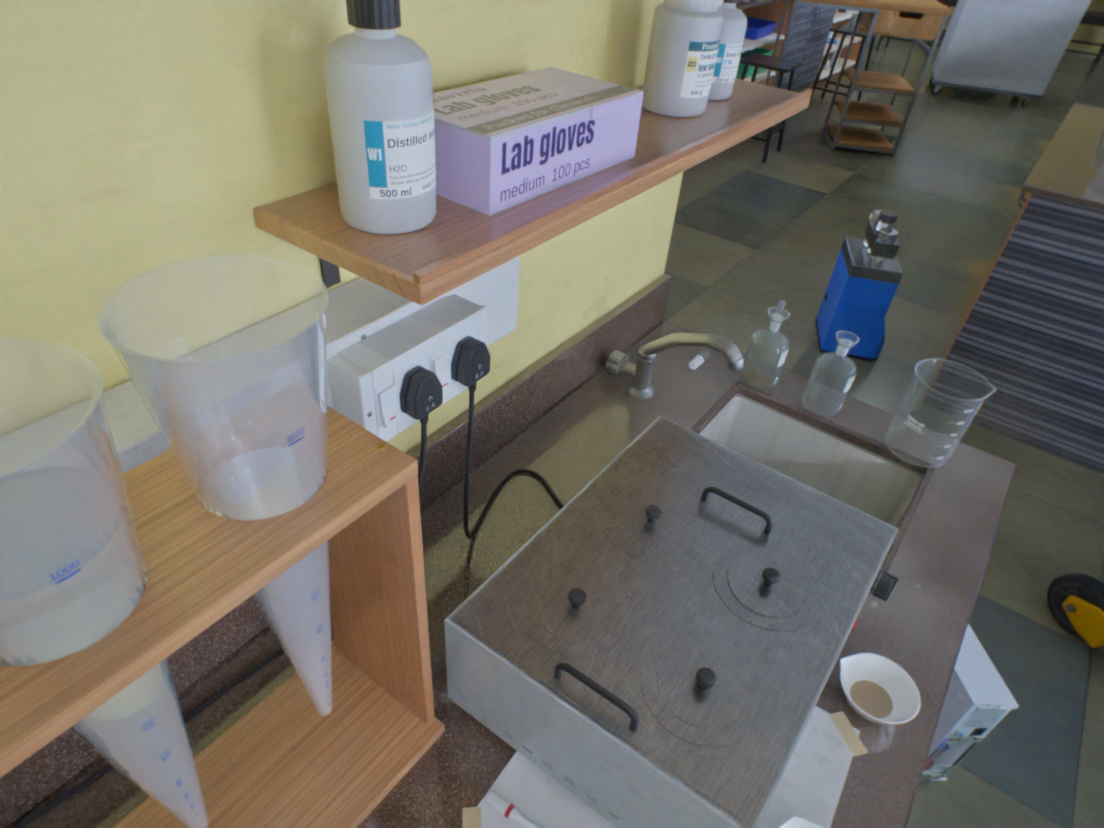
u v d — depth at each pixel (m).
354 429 0.530
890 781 0.740
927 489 1.104
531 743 0.695
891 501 1.223
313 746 0.710
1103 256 2.280
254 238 0.614
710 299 3.419
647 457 0.878
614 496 0.815
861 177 4.994
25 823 0.649
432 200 0.586
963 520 1.056
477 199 0.620
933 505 1.077
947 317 3.459
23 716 0.346
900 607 0.920
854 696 0.805
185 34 0.499
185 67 0.508
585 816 0.690
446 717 0.759
